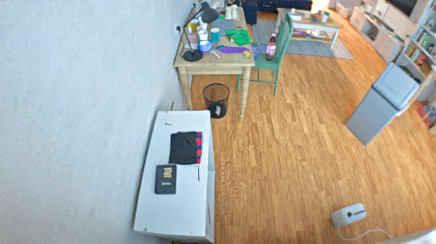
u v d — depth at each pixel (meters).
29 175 0.260
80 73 0.427
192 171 0.800
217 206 1.466
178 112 1.000
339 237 1.260
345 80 2.455
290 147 1.802
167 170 0.789
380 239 1.194
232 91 2.269
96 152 0.503
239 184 1.583
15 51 0.223
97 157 0.507
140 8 0.765
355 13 3.475
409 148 1.739
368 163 1.660
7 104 0.217
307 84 2.370
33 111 0.280
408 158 1.659
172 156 0.825
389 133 1.882
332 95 2.255
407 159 1.652
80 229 0.386
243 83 1.564
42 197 0.285
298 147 1.800
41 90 0.300
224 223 1.381
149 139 0.954
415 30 2.073
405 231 1.189
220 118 2.014
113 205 0.569
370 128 1.637
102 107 0.540
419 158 1.645
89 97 0.473
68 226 0.345
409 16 2.300
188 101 1.733
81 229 0.390
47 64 0.310
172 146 0.863
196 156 0.834
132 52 0.734
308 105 2.142
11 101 0.226
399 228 1.219
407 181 1.494
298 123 1.980
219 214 1.426
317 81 2.415
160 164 0.816
